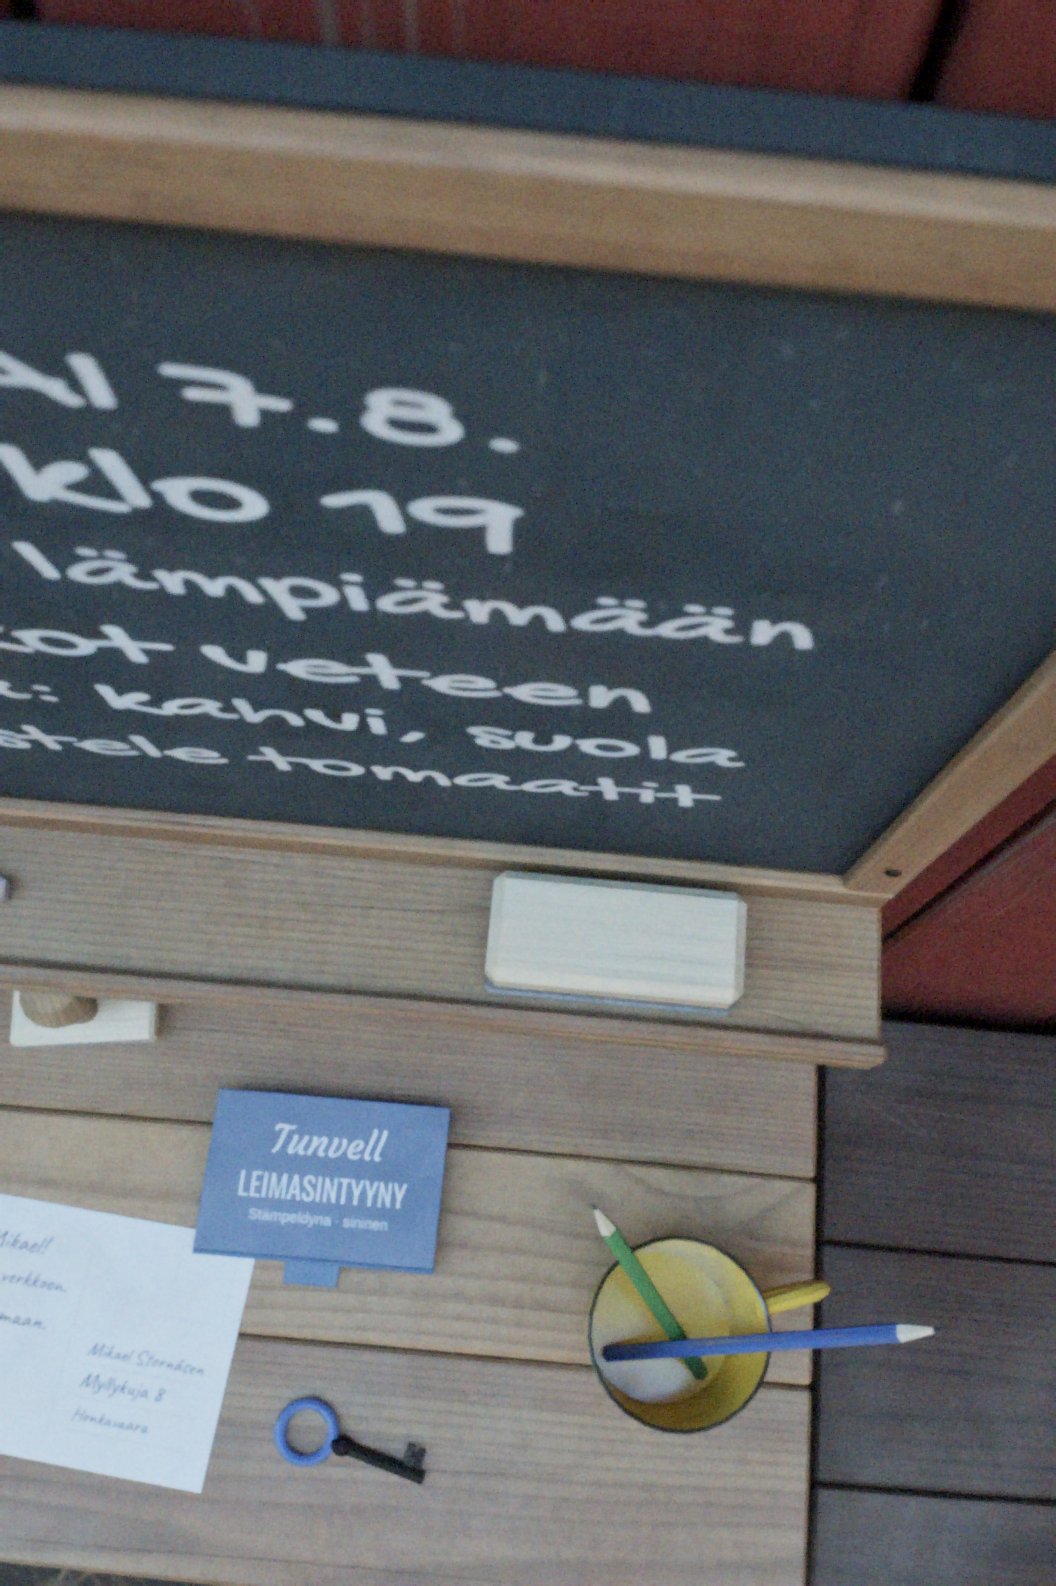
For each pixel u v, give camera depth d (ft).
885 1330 1.733
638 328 0.769
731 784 1.440
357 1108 2.155
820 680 1.180
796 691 1.206
